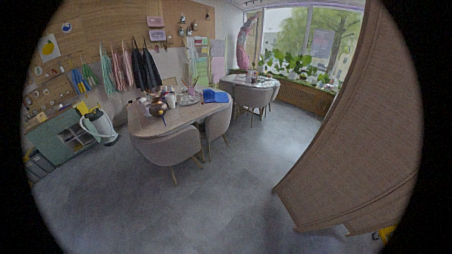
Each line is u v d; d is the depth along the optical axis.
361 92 0.230
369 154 0.218
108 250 0.374
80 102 1.131
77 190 0.681
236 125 1.912
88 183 0.808
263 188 0.986
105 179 0.921
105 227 0.517
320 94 2.072
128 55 1.479
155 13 1.424
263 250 0.535
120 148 1.384
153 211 0.763
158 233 0.616
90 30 0.800
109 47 1.182
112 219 0.599
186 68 2.655
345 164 0.317
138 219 0.673
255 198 0.907
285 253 0.485
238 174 1.138
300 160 0.613
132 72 1.692
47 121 0.585
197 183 1.047
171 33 1.889
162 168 1.173
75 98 1.054
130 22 1.216
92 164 1.050
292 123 1.963
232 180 1.080
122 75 1.554
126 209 0.718
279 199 0.872
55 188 0.542
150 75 1.968
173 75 2.483
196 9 1.920
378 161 0.182
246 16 3.134
